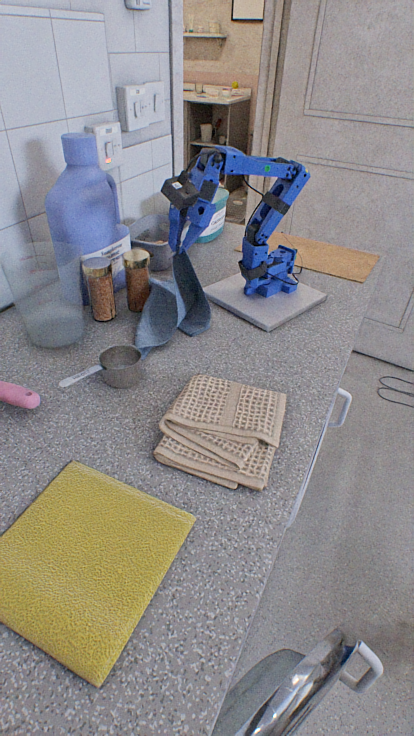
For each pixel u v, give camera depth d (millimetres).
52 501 466
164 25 988
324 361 696
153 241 1068
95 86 842
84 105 831
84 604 377
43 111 749
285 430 571
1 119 682
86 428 563
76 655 344
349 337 755
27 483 492
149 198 1133
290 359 698
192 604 392
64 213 698
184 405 564
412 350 2090
